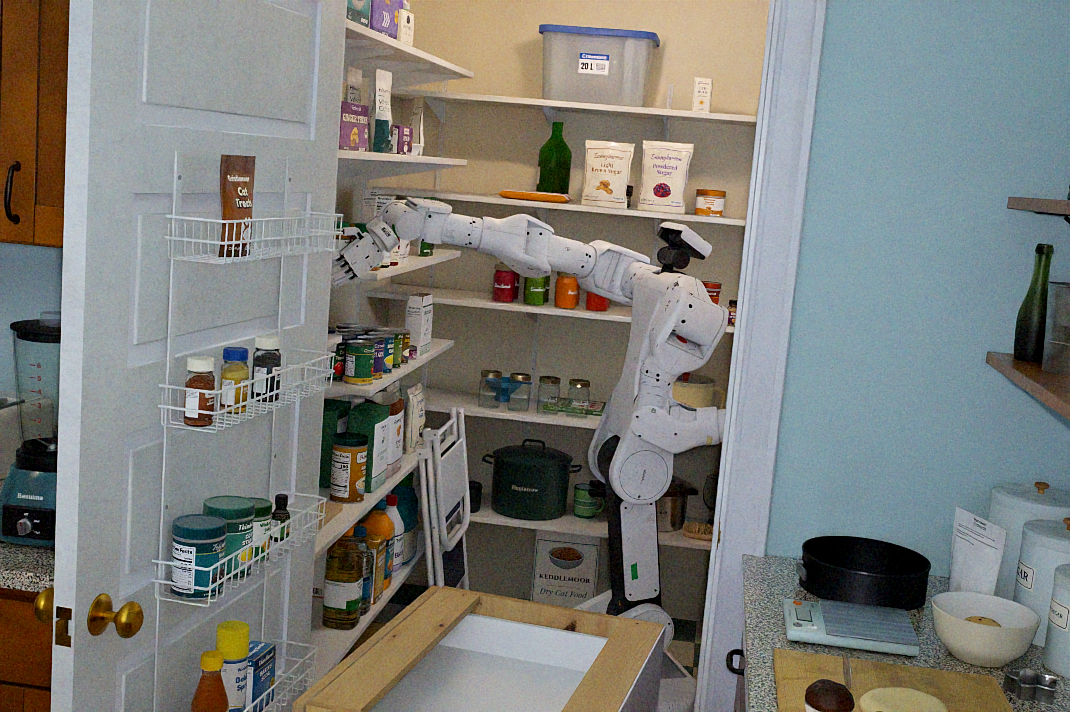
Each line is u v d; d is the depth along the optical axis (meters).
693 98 4.228
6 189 2.264
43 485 2.185
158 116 1.876
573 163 4.590
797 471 2.502
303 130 2.382
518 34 4.554
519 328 4.701
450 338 4.742
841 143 2.405
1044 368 2.168
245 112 2.134
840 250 2.432
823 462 2.492
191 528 1.981
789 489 2.509
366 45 3.116
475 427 4.776
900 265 2.421
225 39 2.037
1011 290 2.399
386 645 2.142
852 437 2.478
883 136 2.393
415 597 4.757
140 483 1.937
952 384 2.438
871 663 1.945
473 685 2.269
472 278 4.699
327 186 2.501
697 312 2.900
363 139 3.091
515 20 4.549
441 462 4.029
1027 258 2.387
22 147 2.284
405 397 4.539
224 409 1.953
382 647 2.132
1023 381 2.085
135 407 1.890
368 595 3.618
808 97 2.380
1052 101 2.343
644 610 3.186
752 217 2.460
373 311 4.545
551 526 4.430
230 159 1.986
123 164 1.783
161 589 2.023
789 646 2.038
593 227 4.612
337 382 3.410
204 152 2.005
